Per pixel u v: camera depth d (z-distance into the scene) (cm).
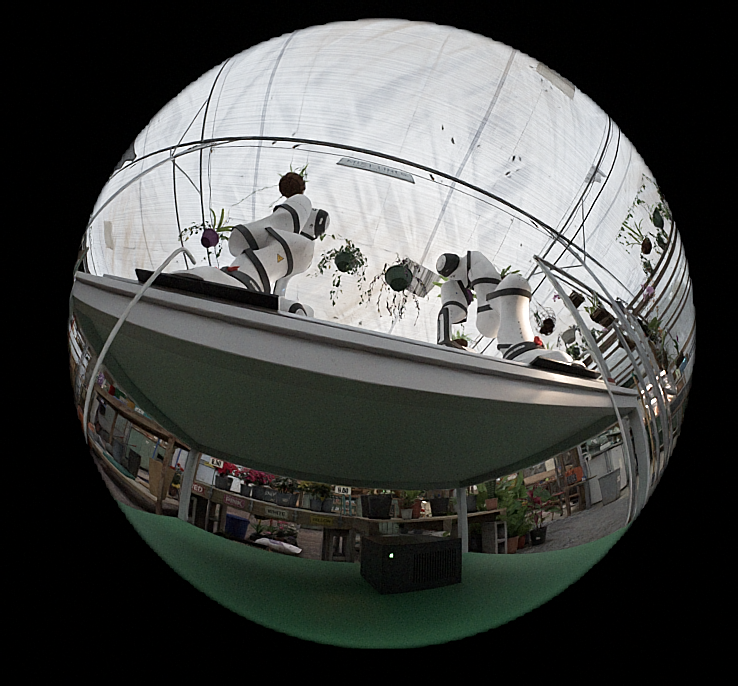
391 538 77.7
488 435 60.7
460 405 34.1
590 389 42.5
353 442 65.0
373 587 53.4
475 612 24.4
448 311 92.8
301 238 59.8
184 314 26.8
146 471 309.0
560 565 34.4
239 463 110.6
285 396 44.3
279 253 54.4
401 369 32.0
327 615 27.0
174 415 70.1
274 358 27.6
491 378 35.7
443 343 85.0
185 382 44.7
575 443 70.3
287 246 56.0
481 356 38.5
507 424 54.6
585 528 110.7
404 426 53.6
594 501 208.0
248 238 53.9
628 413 49.9
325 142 196.7
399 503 194.2
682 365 183.8
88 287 20.1
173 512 133.2
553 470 561.7
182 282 28.4
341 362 30.1
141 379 48.7
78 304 18.1
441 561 58.1
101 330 31.8
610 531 59.2
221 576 30.6
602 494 169.8
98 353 33.3
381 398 32.5
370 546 69.5
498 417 50.5
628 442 79.8
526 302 65.4
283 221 64.0
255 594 28.3
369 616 29.0
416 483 133.1
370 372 30.4
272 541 161.2
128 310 16.0
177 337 24.4
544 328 265.3
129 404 139.8
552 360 40.6
